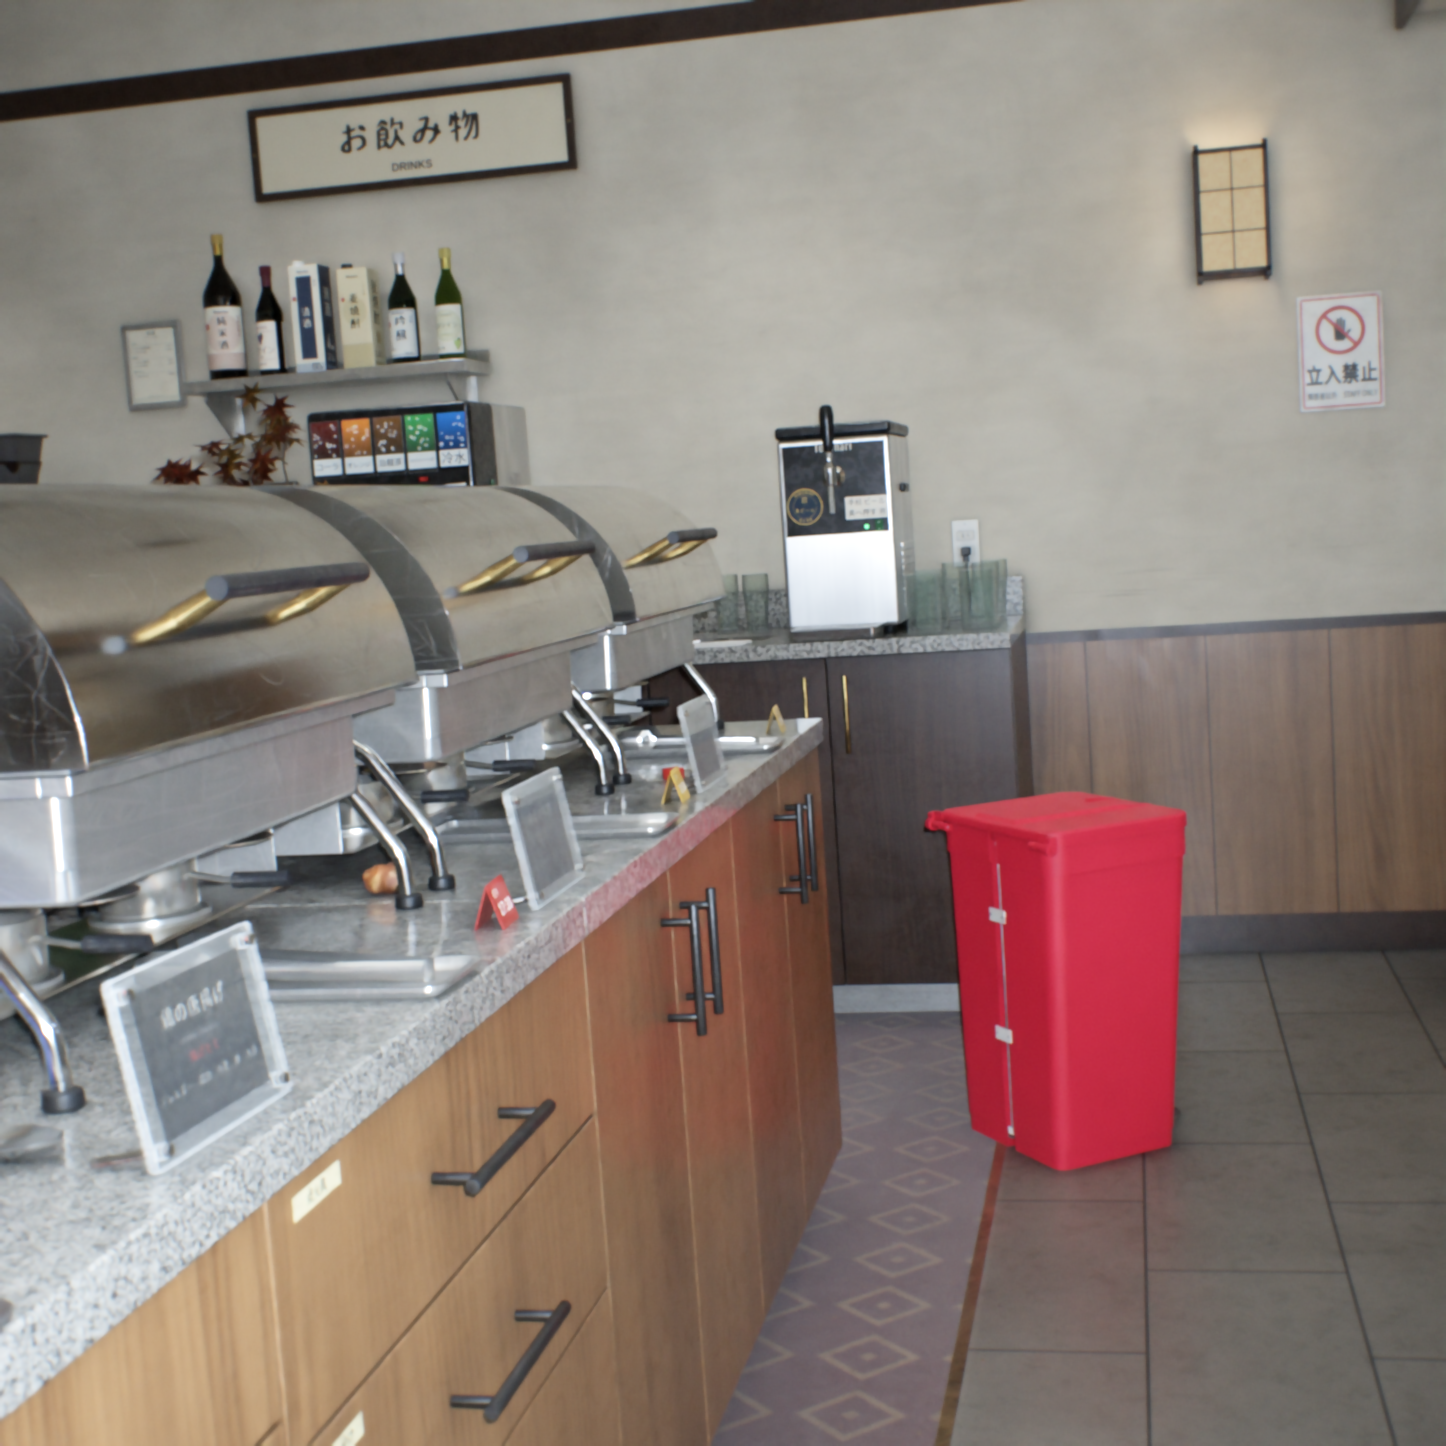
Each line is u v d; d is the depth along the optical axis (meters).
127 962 1.720
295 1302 1.241
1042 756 5.065
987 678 4.446
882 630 4.573
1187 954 5.043
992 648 4.456
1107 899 3.469
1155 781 5.015
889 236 4.988
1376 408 4.802
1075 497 4.972
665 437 5.165
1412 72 4.697
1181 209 4.839
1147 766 5.014
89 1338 0.984
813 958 3.197
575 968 1.876
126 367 5.434
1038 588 5.017
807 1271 3.117
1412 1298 2.862
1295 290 4.808
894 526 4.604
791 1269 3.130
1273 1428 2.499
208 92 5.304
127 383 5.439
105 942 1.460
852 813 4.545
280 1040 1.413
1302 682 4.913
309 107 5.233
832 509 4.533
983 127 4.910
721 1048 2.490
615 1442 1.938
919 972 4.558
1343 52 4.722
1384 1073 3.937
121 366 5.448
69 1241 1.027
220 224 5.341
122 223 5.398
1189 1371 2.675
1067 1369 2.707
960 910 3.710
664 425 5.161
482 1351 1.574
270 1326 1.205
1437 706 4.855
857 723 4.518
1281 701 4.929
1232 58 4.774
